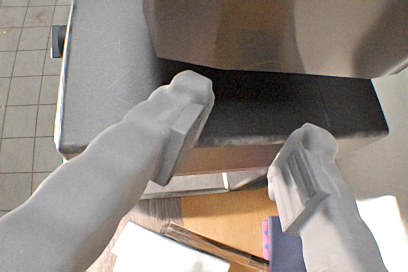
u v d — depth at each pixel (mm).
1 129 1331
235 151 251
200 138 224
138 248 486
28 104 1414
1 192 1221
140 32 249
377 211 451
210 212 546
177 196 526
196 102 102
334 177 99
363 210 486
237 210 558
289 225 95
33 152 1330
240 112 240
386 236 428
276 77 264
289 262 517
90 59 228
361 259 66
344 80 286
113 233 65
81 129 205
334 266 70
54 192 51
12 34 1547
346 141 271
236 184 507
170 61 244
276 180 117
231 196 567
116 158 66
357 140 274
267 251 528
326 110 264
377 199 452
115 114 215
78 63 225
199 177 546
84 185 55
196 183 540
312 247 83
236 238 536
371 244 71
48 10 1668
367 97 285
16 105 1396
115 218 60
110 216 55
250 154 269
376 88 450
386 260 425
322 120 257
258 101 248
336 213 80
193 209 541
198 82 102
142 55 240
